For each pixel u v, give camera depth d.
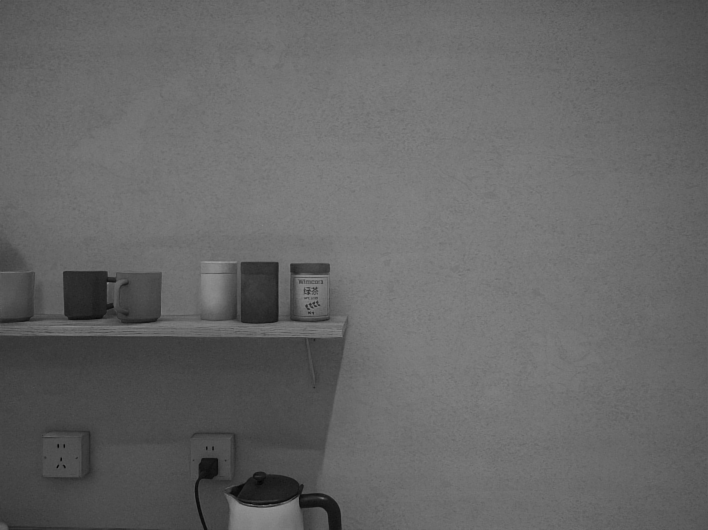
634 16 1.092
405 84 1.112
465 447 1.109
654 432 1.092
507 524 1.105
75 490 1.143
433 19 1.109
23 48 1.146
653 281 1.092
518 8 1.102
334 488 1.120
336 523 0.952
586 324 1.098
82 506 1.143
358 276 1.117
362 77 1.115
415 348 1.112
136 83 1.136
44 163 1.144
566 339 1.099
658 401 1.092
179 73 1.132
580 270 1.098
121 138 1.137
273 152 1.124
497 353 1.105
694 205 1.088
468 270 1.107
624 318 1.094
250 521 0.908
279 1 1.122
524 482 1.104
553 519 1.101
